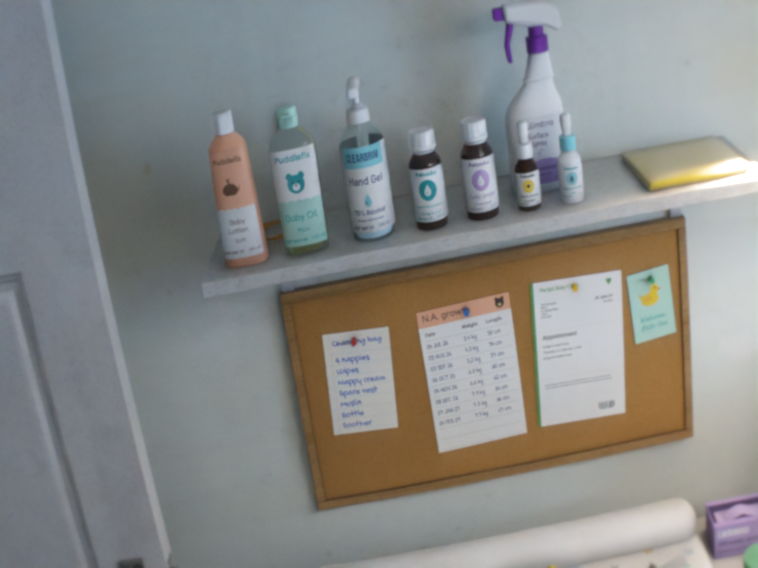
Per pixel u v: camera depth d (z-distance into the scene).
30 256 1.369
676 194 1.300
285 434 1.617
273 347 1.572
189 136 1.473
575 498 1.660
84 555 1.528
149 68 1.442
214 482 1.641
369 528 1.670
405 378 1.575
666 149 1.427
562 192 1.336
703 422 1.623
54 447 1.471
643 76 1.454
